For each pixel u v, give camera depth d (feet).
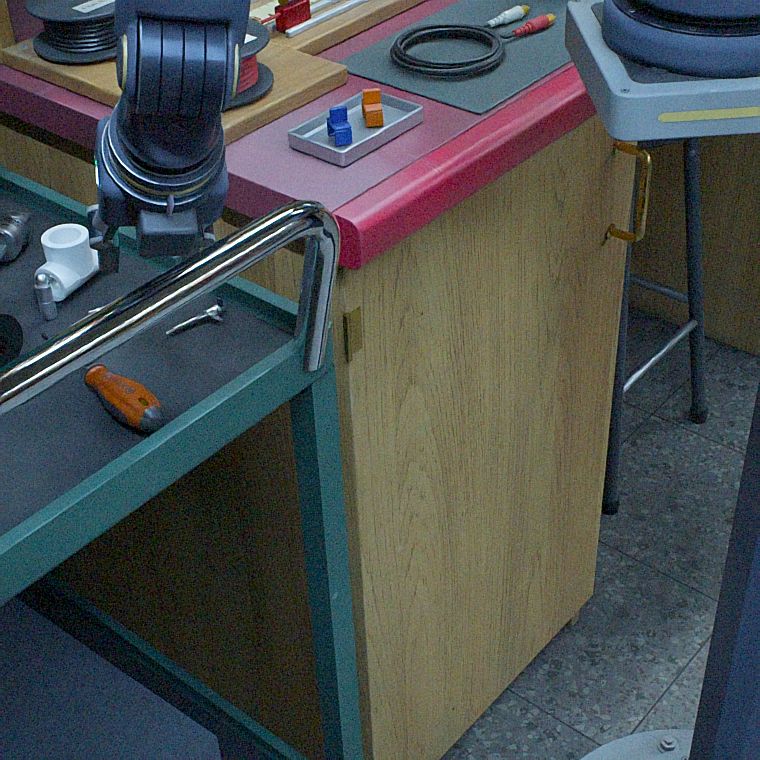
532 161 3.629
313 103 3.449
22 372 2.069
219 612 4.534
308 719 4.486
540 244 3.856
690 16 2.382
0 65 3.736
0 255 3.200
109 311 2.191
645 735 4.906
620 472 6.352
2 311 3.082
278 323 2.997
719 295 7.044
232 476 3.977
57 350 2.113
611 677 5.327
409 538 3.914
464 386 3.820
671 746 4.827
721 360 7.065
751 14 2.362
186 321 2.983
